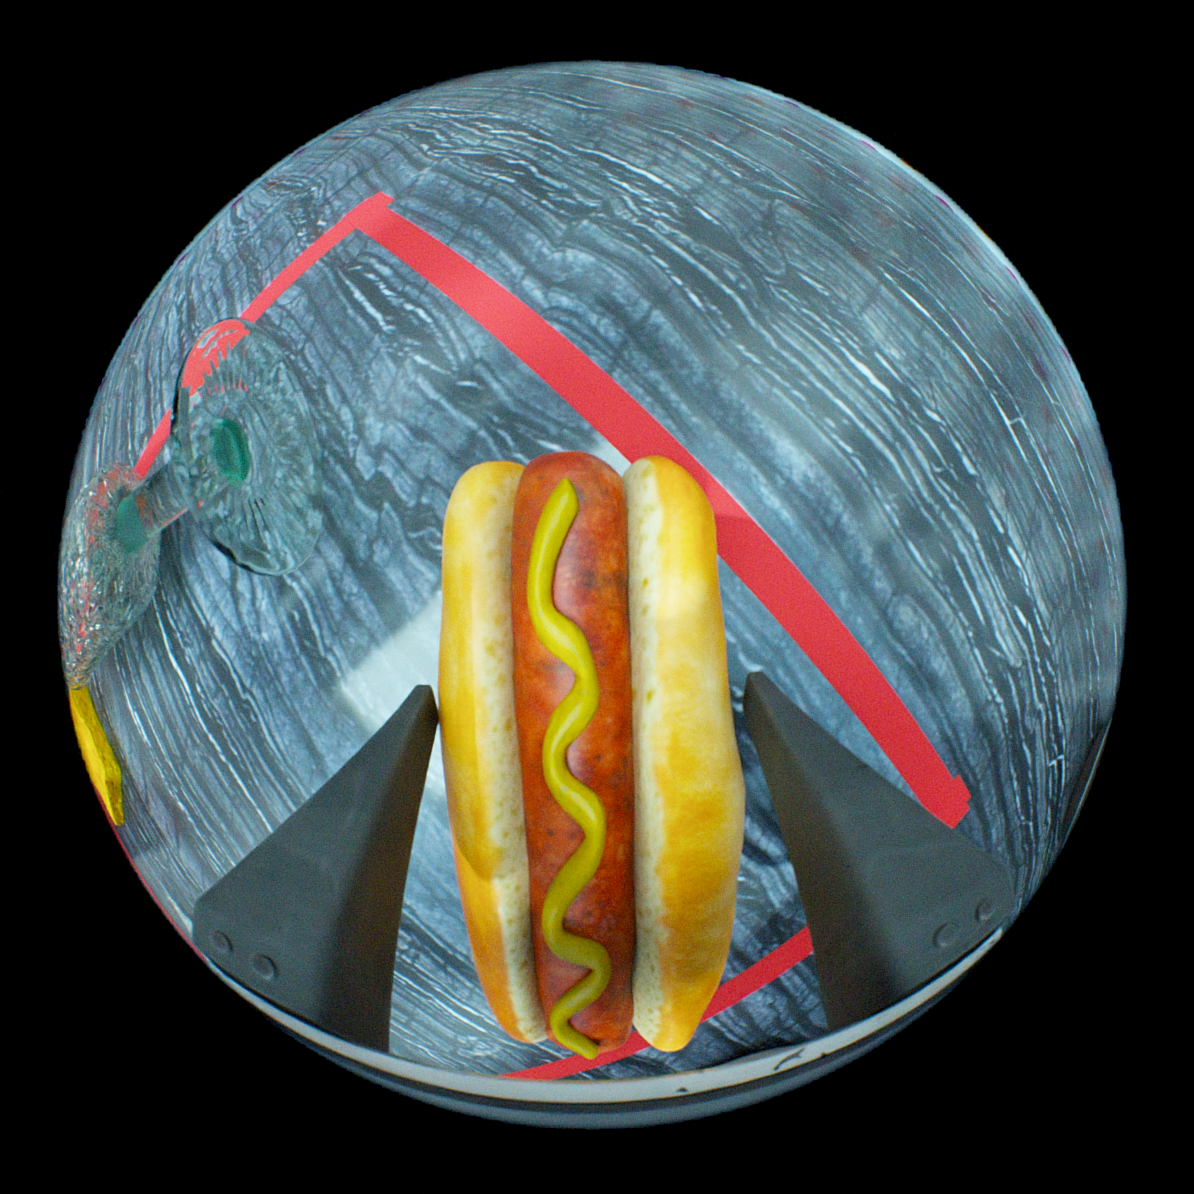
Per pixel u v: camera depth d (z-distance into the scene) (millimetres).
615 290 139
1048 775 127
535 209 141
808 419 135
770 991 131
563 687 93
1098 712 124
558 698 93
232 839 141
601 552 94
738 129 138
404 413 141
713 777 94
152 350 150
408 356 141
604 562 94
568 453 96
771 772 91
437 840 138
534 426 139
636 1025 98
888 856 55
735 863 99
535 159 141
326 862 58
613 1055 133
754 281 137
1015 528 131
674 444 137
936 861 51
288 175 151
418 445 140
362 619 140
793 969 131
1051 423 130
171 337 149
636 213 139
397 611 139
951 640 132
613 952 91
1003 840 128
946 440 133
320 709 140
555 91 143
